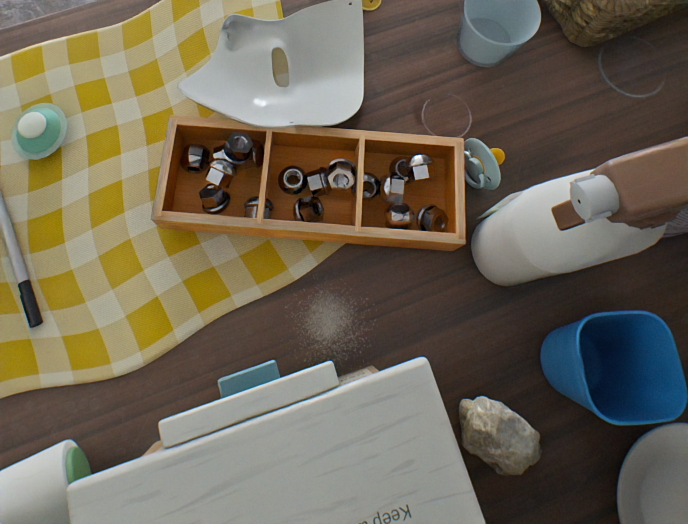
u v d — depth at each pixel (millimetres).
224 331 492
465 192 541
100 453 457
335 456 339
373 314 499
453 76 585
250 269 510
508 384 481
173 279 505
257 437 341
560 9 594
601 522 447
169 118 512
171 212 482
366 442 342
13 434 460
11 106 561
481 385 481
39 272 505
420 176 502
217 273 508
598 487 456
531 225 397
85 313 494
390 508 330
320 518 327
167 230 521
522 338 495
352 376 443
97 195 530
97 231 519
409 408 349
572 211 337
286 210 523
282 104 540
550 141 561
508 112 571
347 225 485
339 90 557
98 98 566
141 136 552
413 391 352
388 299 504
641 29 610
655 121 571
